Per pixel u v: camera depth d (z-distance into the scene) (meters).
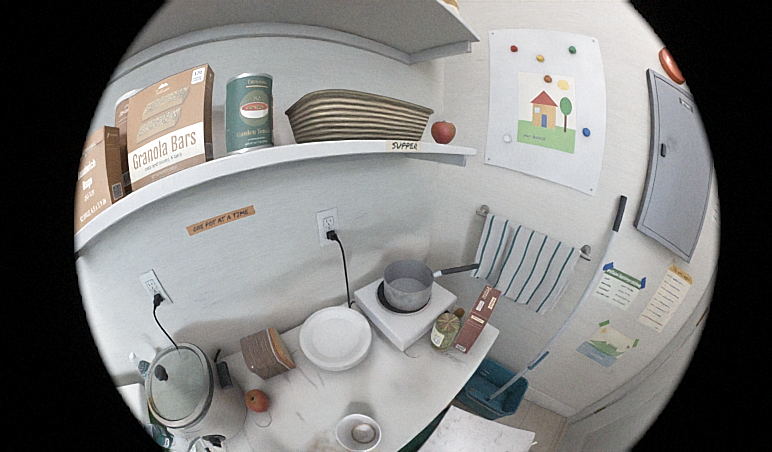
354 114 0.222
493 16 0.335
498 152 0.593
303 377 0.365
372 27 0.291
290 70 0.288
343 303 0.701
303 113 0.221
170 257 0.208
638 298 0.227
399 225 0.777
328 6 0.178
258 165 0.146
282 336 0.474
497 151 0.594
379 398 0.344
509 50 0.383
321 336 0.480
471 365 0.427
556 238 0.513
